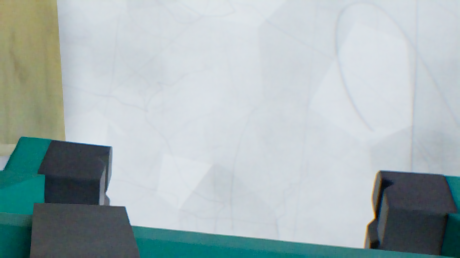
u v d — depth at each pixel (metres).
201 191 0.273
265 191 0.271
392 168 0.267
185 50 0.276
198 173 0.273
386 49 0.269
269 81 0.272
